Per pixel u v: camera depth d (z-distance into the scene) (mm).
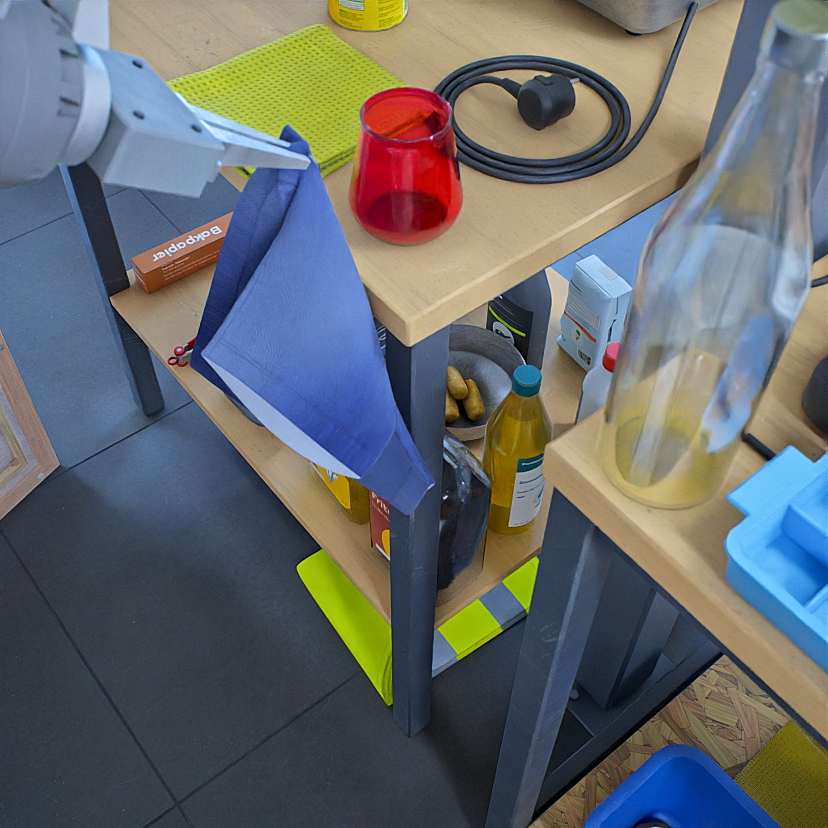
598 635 1366
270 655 1534
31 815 1384
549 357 1513
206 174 562
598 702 1475
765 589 553
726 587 594
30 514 1686
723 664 1382
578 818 1253
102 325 1956
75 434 1791
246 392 775
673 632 1565
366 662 1504
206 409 1447
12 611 1575
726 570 592
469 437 1364
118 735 1455
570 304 1455
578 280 1413
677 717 1335
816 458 653
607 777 1285
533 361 1457
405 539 1046
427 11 983
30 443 1660
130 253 2083
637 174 831
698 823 1212
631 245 2114
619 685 1404
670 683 1383
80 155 521
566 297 1592
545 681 881
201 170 557
